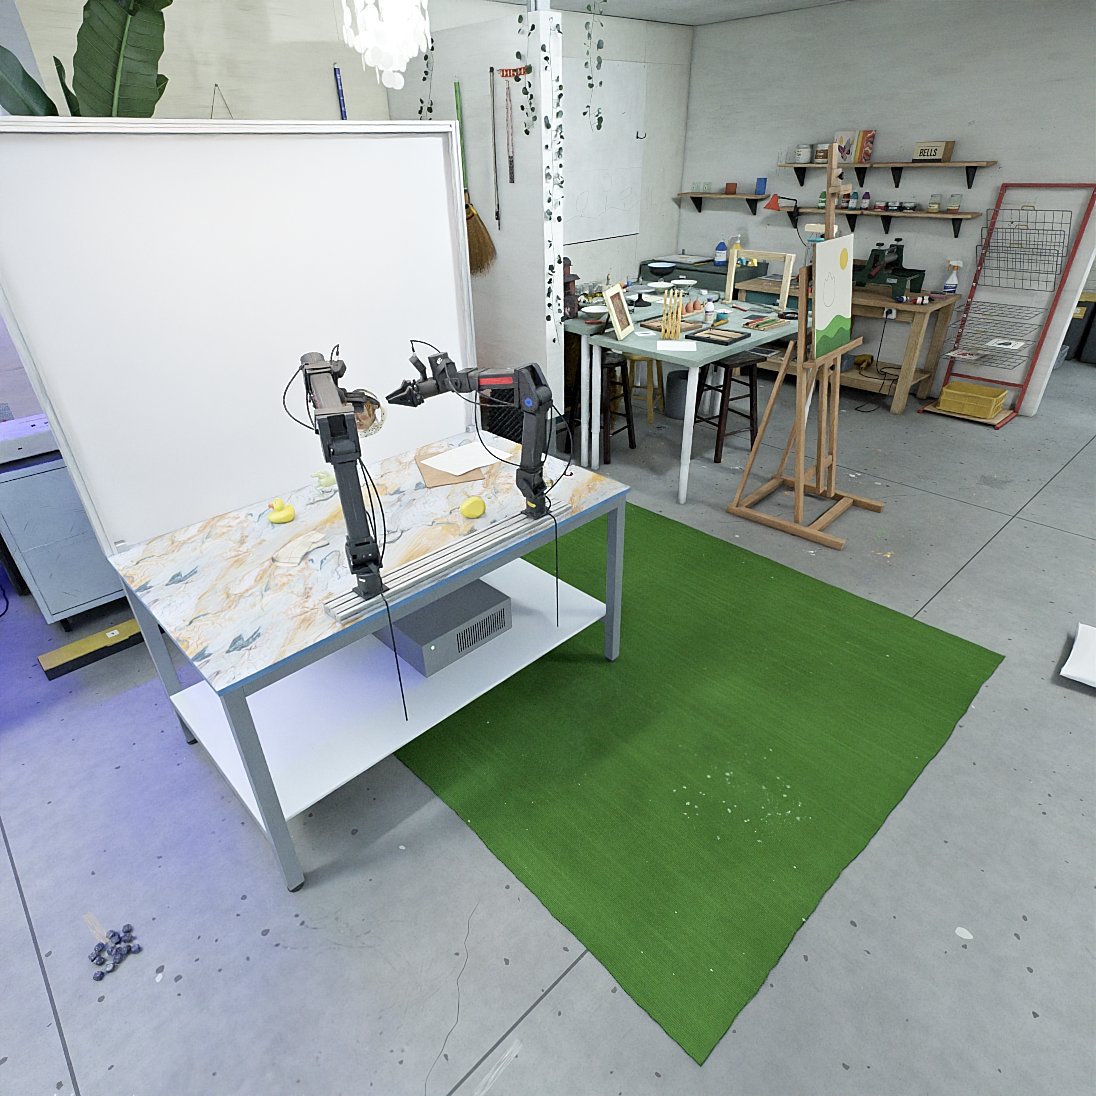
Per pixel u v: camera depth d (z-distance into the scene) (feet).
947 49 14.809
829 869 6.328
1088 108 13.585
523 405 6.256
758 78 17.759
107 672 8.973
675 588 10.305
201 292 6.407
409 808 7.014
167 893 6.299
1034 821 6.751
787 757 7.462
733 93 18.348
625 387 14.318
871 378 16.723
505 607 8.094
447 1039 5.223
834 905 6.051
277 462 7.515
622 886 6.220
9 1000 5.573
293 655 5.267
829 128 16.969
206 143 6.031
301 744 6.784
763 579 10.462
